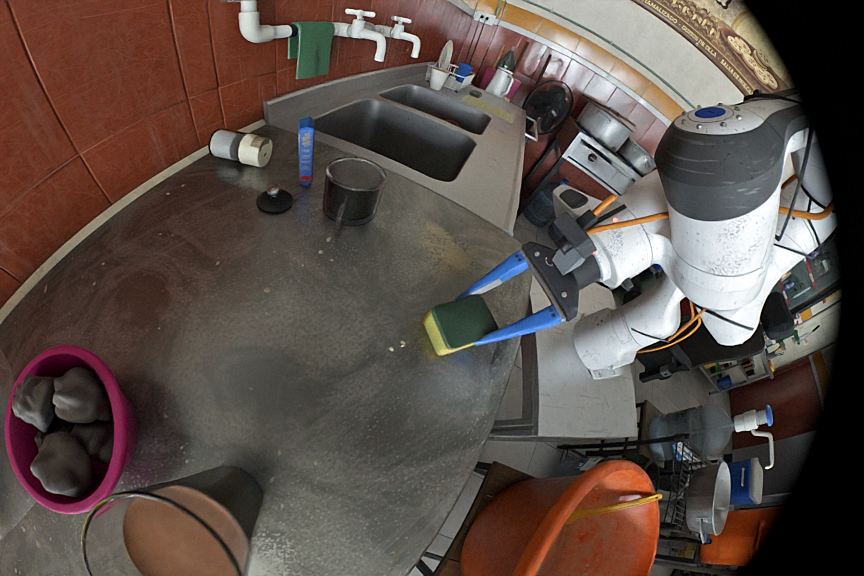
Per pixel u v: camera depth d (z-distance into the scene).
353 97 0.679
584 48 0.856
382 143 0.806
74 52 0.155
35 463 0.101
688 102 0.535
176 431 0.213
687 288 0.105
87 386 0.158
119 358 0.242
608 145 0.977
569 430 0.358
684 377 1.165
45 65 0.137
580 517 0.418
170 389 0.235
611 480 0.354
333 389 0.254
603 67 0.861
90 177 0.289
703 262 0.081
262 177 0.419
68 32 0.130
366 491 0.202
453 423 0.242
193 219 0.357
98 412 0.157
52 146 0.211
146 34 0.212
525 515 0.364
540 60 1.133
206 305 0.289
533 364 0.446
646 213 0.138
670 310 0.246
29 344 0.225
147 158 0.359
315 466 0.213
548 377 0.418
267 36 0.328
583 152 1.093
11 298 0.242
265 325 0.284
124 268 0.303
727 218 0.050
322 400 0.248
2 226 0.195
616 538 0.271
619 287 1.635
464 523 0.522
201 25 0.261
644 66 0.633
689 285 0.102
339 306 0.305
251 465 0.207
